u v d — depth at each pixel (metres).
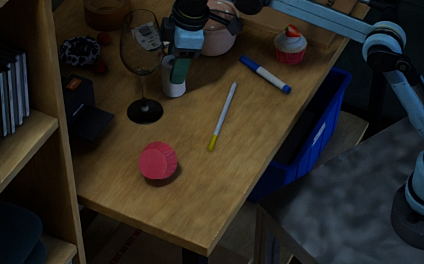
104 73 2.037
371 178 2.095
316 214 2.024
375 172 2.107
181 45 1.856
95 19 2.112
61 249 1.819
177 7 1.857
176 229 1.752
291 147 2.783
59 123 1.606
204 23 1.853
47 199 1.771
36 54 1.520
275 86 2.013
